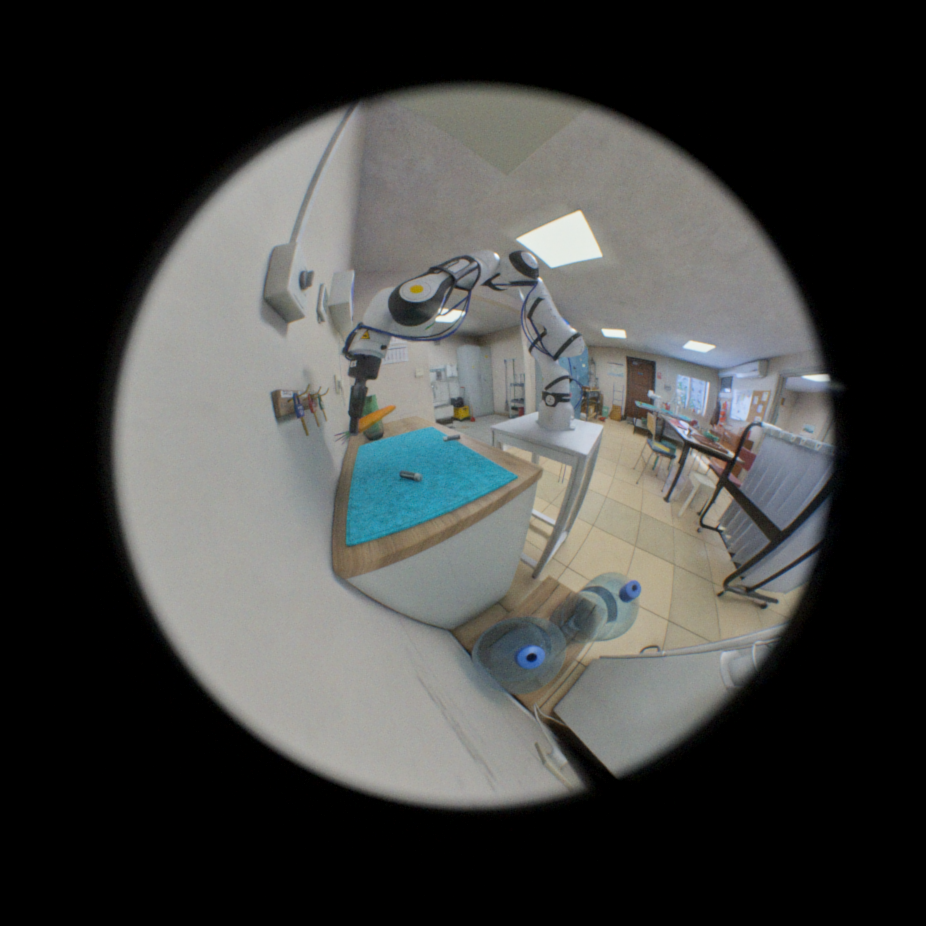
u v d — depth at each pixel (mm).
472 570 282
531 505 342
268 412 73
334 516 191
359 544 153
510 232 424
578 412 2881
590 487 1388
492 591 440
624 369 3129
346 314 362
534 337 515
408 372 1323
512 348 3455
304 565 66
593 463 648
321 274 111
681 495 698
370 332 227
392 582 165
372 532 172
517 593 635
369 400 566
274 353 67
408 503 232
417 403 1468
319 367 273
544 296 351
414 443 474
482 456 365
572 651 183
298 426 155
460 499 239
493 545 293
